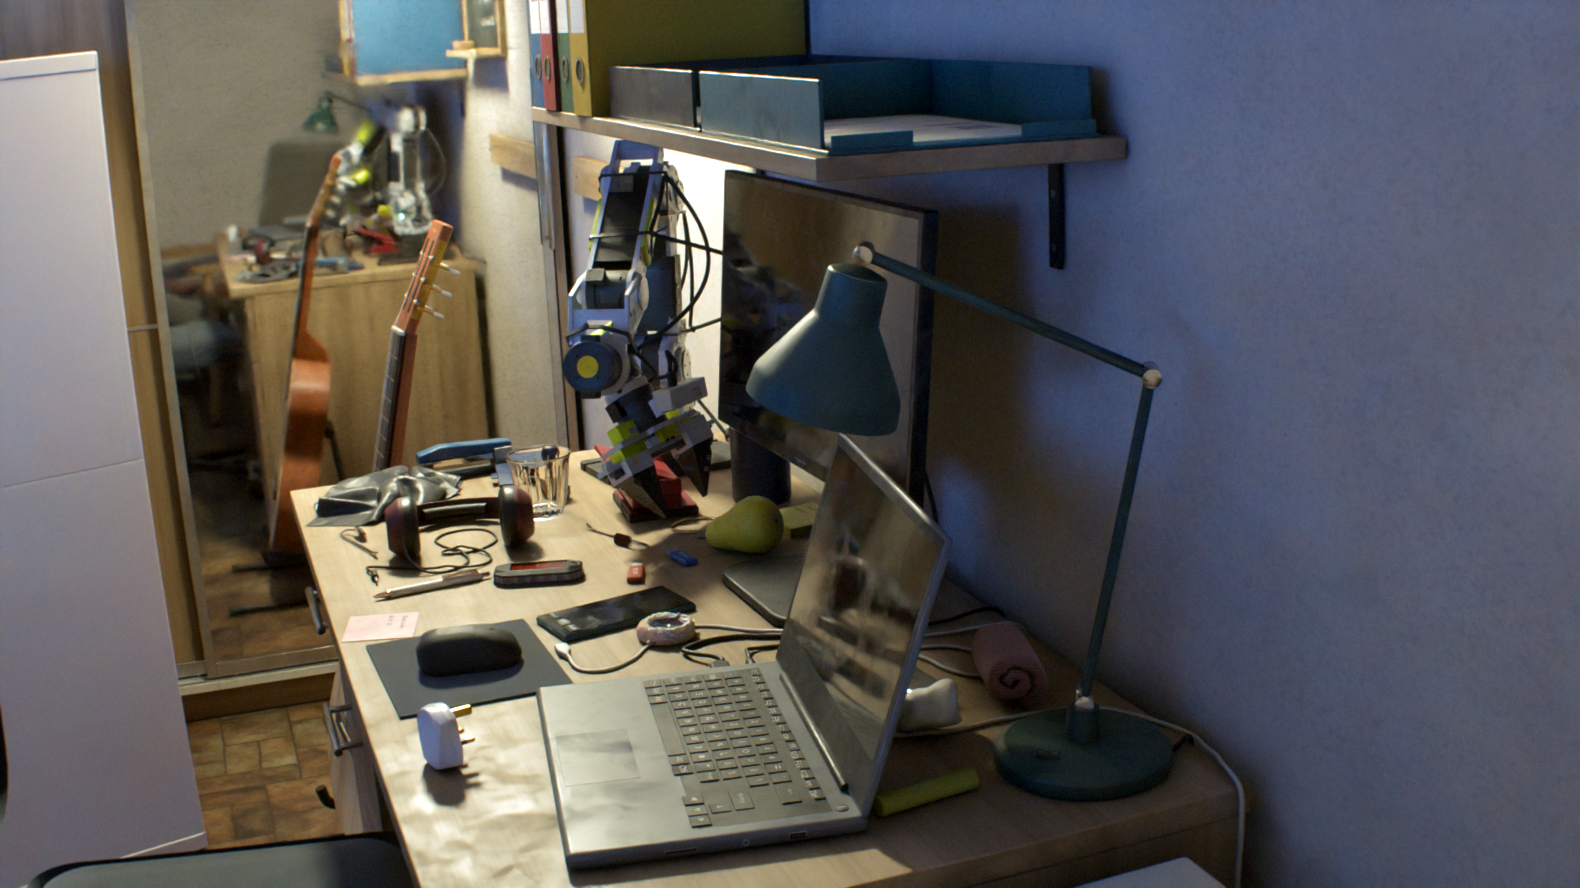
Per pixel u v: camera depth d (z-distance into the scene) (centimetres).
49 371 248.9
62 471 252.9
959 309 175.4
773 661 157.4
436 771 140.6
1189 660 141.6
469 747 145.2
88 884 168.0
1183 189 133.4
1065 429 157.3
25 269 243.8
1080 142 138.1
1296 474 124.1
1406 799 115.7
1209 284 131.8
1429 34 103.5
